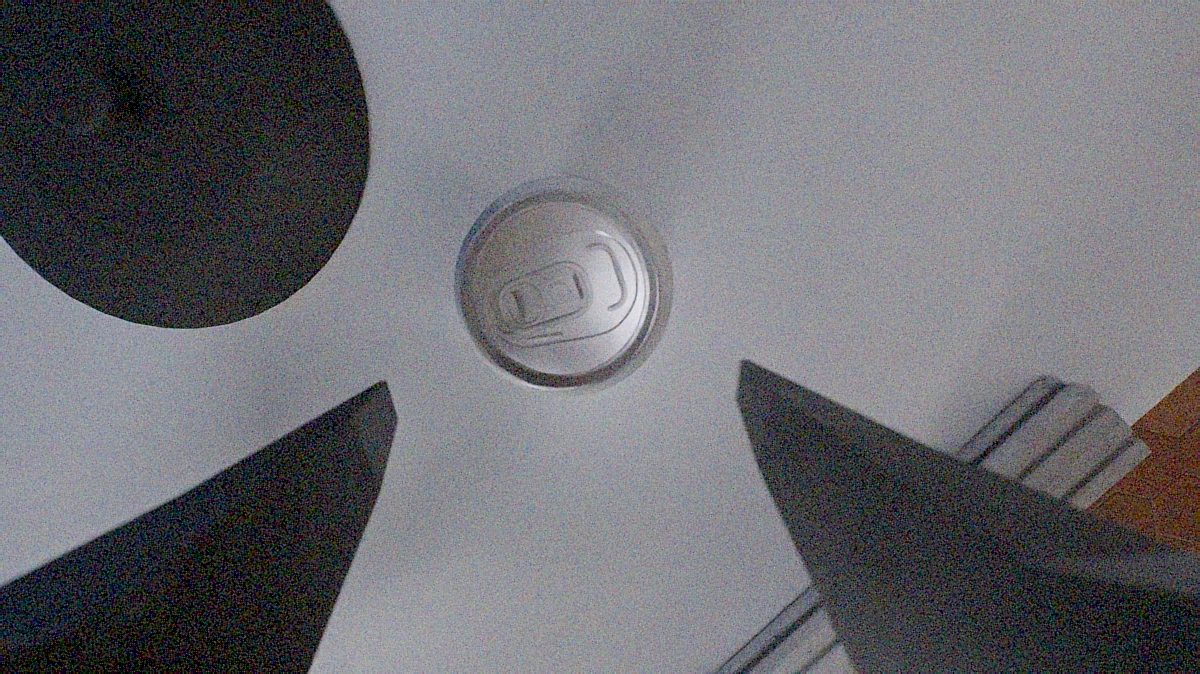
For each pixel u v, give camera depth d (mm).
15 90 251
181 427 303
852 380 300
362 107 267
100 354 296
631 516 313
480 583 320
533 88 274
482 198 283
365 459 83
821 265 290
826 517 70
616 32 270
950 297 293
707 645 327
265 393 300
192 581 51
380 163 280
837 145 279
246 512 58
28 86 250
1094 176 282
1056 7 269
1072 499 281
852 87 275
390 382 299
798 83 274
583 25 270
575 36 270
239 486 61
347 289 291
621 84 274
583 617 324
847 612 68
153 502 311
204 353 296
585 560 318
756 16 269
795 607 317
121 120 234
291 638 66
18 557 316
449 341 296
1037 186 283
